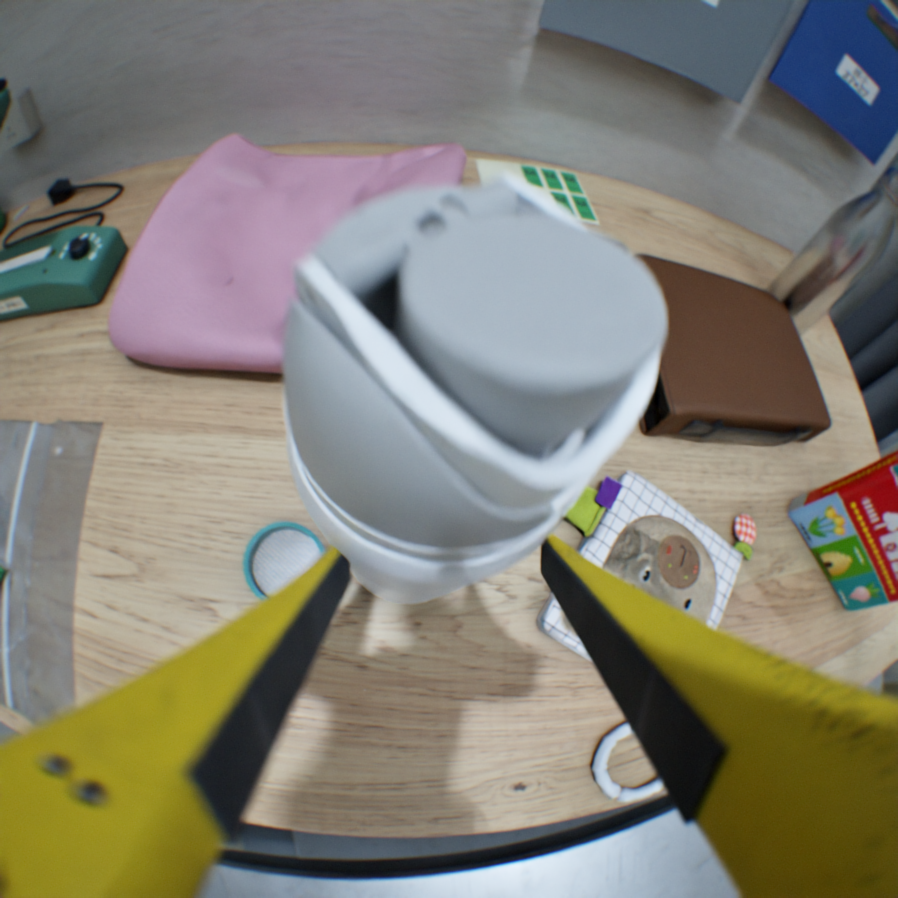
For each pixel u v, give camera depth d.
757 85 0.311
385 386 0.056
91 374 0.303
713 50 0.266
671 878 0.279
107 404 0.296
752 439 0.354
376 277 0.063
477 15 0.304
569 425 0.059
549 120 0.442
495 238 0.061
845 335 0.673
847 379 0.459
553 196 0.469
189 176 0.328
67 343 0.310
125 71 0.274
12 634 0.201
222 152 0.362
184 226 0.301
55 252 0.285
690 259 0.471
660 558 0.285
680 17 0.238
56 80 0.224
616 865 0.293
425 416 0.053
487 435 0.062
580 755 0.249
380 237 0.063
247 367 0.297
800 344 0.383
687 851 0.298
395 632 0.270
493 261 0.058
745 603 0.308
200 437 0.300
